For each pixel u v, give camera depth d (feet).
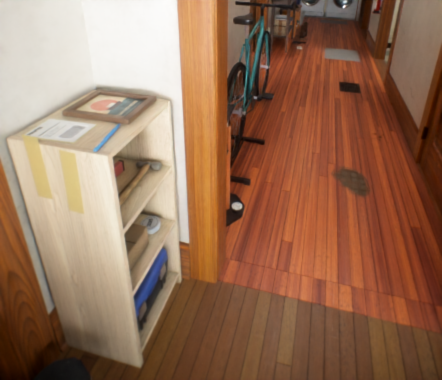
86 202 2.937
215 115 3.772
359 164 7.667
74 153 2.744
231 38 9.868
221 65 3.717
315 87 12.069
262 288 4.740
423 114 7.655
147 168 3.837
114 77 3.922
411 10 10.065
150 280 4.059
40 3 3.126
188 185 4.204
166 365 3.819
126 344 3.663
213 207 4.250
